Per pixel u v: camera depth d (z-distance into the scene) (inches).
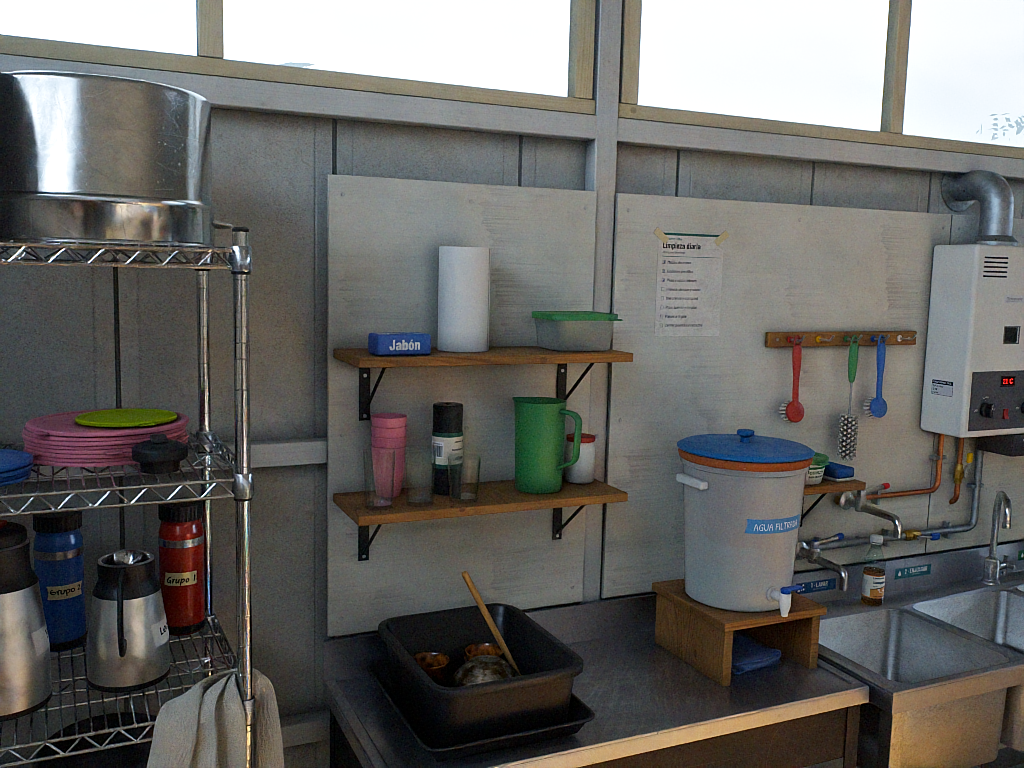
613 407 92.39
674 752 77.29
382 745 72.72
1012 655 93.21
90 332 74.43
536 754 71.48
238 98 75.10
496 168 87.02
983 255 102.52
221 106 75.44
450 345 79.62
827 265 101.47
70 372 74.18
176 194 58.92
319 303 81.70
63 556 68.68
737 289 96.91
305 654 84.94
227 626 81.71
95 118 55.24
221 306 78.33
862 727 90.11
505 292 86.13
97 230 55.89
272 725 64.49
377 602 84.53
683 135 92.69
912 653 103.60
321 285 81.58
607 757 73.79
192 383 78.10
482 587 88.75
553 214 87.21
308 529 83.68
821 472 96.89
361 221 79.82
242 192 77.95
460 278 78.75
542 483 82.81
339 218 79.02
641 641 94.42
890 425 108.14
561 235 87.81
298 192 79.84
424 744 69.13
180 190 59.19
